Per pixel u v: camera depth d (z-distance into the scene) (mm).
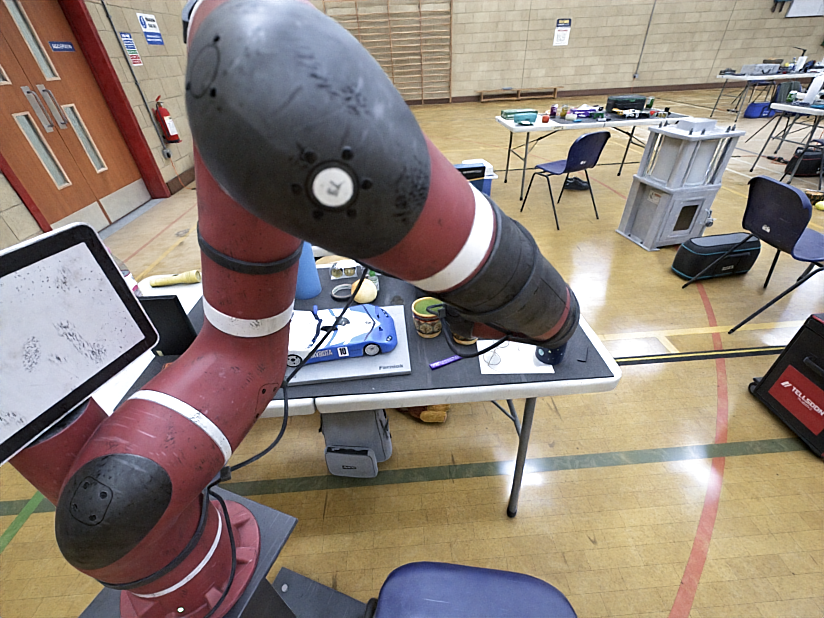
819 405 1417
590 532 1279
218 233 355
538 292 337
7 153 2905
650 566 1190
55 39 3393
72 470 370
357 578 1196
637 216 3092
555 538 1268
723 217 3414
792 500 1338
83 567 381
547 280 347
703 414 1656
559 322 416
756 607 1094
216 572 559
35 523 1383
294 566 1231
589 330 1022
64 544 358
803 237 2043
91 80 3767
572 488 1407
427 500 1393
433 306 686
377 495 1416
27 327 332
